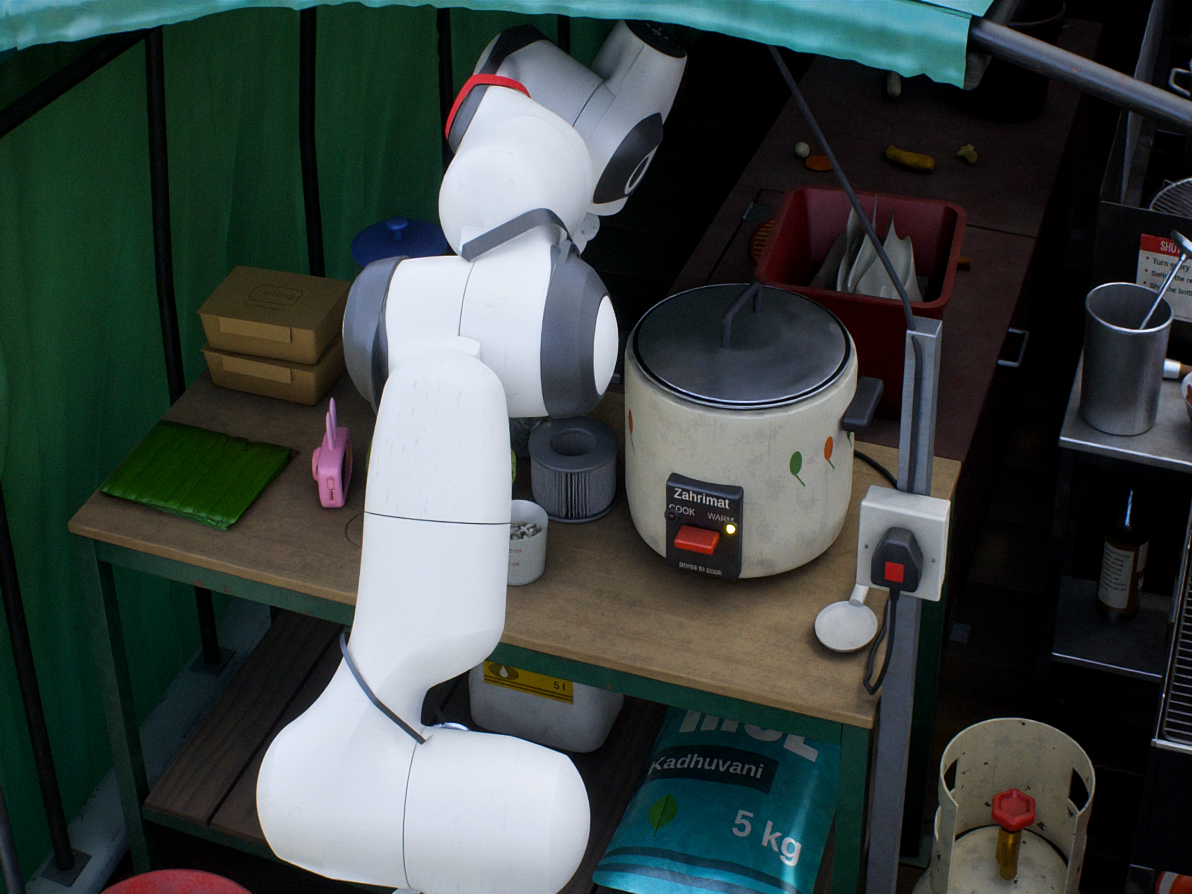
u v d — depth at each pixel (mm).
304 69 2976
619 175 1876
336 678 1485
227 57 2805
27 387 2462
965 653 3055
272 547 2330
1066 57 1636
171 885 2380
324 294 2579
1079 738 2888
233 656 3005
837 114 3858
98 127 2508
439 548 1443
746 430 2136
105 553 2382
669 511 2192
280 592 2300
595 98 1870
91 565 2401
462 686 2746
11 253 2366
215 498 2392
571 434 2393
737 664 2145
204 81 2754
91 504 2406
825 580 2257
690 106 4651
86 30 1939
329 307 2551
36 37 1970
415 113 3476
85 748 2797
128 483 2422
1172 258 2639
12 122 2226
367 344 1527
